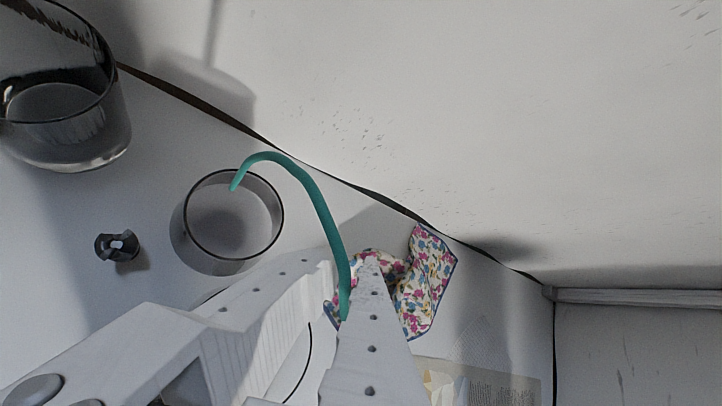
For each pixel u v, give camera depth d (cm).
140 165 26.7
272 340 7.7
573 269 45.5
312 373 30.5
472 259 46.4
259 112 29.5
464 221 39.2
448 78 19.8
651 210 27.1
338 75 21.9
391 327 7.0
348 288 9.7
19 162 22.8
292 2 18.3
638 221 29.5
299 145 32.0
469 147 26.6
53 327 21.8
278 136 31.9
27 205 22.5
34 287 21.8
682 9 13.7
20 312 21.2
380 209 39.4
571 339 50.8
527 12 15.1
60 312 22.2
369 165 32.6
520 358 47.3
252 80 25.7
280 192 32.9
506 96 20.2
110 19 23.1
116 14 22.6
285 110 27.7
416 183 35.0
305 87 24.2
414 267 35.3
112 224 24.8
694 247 30.8
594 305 50.3
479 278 46.3
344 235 35.8
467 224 39.6
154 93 28.5
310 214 34.1
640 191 25.0
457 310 42.6
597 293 48.6
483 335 43.3
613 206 27.8
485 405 41.2
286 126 29.8
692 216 26.7
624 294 45.8
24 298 21.4
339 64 21.0
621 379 44.0
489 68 18.5
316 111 26.2
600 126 21.1
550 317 53.7
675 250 32.2
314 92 24.3
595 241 35.9
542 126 22.5
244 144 31.9
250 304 7.5
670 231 30.1
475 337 42.7
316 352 31.2
